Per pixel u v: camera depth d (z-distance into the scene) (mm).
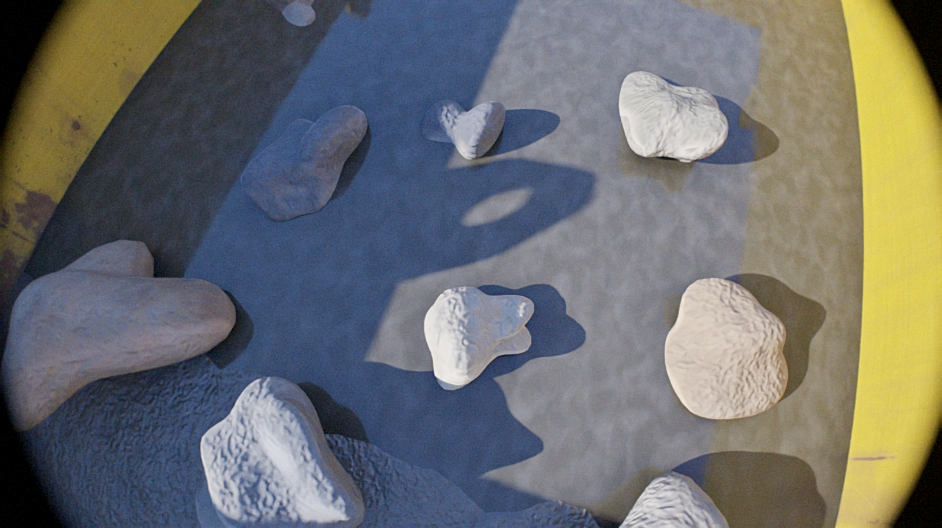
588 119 445
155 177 419
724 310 339
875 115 427
